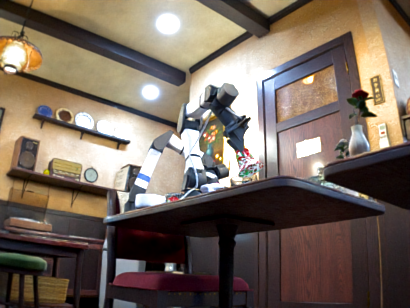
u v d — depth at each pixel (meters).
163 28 3.355
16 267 1.580
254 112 3.071
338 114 2.417
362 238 2.059
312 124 2.575
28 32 3.363
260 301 2.520
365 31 2.362
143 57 3.752
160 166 5.126
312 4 2.816
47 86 4.281
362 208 1.101
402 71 2.373
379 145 2.116
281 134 2.788
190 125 1.502
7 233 1.887
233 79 3.401
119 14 3.159
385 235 1.945
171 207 1.187
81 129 4.375
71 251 2.150
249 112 3.120
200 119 1.529
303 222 1.371
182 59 3.851
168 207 1.201
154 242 1.796
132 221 1.469
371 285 1.924
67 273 3.482
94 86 4.434
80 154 4.381
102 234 4.314
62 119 4.288
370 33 2.326
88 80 4.294
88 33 3.372
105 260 3.207
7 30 3.308
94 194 4.380
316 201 1.008
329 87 2.532
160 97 4.689
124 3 3.020
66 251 2.129
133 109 5.011
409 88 2.388
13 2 2.907
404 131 2.022
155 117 5.235
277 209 1.129
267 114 2.941
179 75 4.026
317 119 2.550
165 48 3.665
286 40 2.964
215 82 3.616
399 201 1.002
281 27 3.048
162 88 4.463
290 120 2.734
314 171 2.469
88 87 4.459
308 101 2.658
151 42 3.569
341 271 2.121
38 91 4.189
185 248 1.925
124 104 4.899
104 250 3.234
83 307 3.635
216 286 1.418
